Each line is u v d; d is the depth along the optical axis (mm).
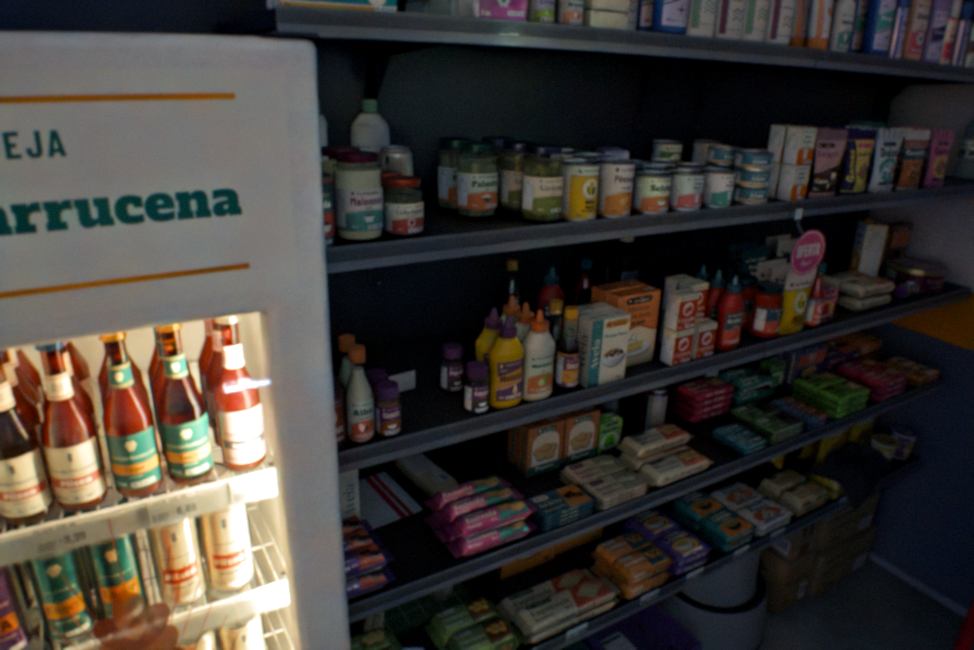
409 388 1406
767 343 1715
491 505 1483
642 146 1853
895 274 2230
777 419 1958
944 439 2420
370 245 1068
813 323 1819
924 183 1935
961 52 1791
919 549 2560
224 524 946
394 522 1532
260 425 937
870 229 2235
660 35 1229
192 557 943
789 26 1409
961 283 2290
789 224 2305
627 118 1795
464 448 1843
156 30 1181
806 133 1545
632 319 1510
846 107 2268
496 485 1546
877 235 2241
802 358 2208
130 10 1150
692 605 2224
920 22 1653
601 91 1723
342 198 1046
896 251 2390
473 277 1705
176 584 937
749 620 2212
